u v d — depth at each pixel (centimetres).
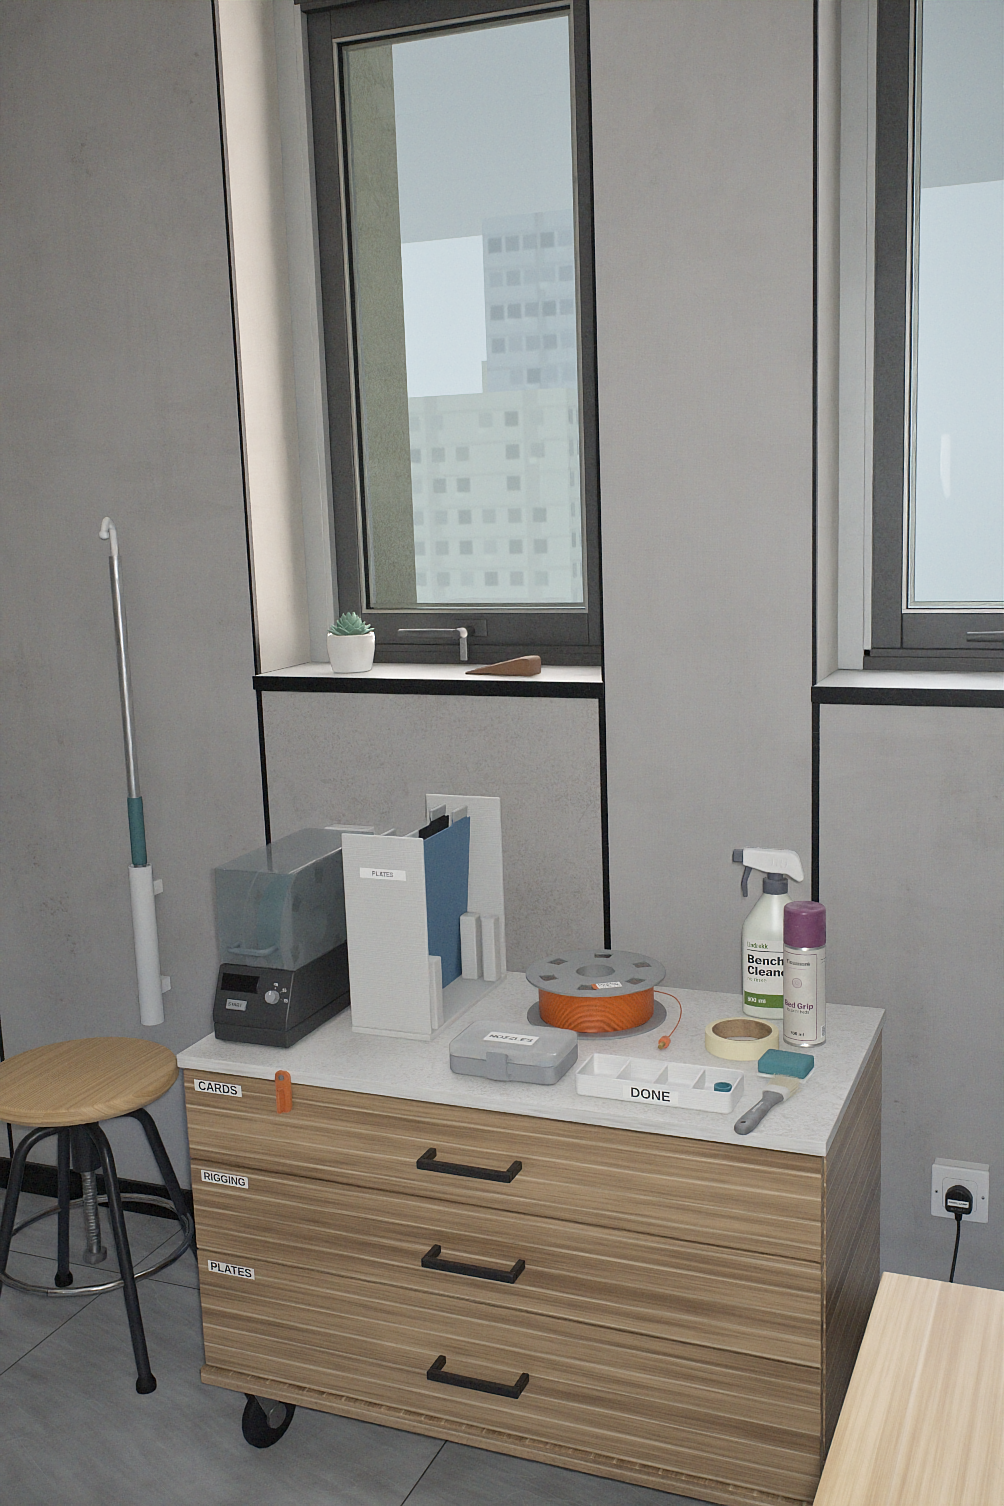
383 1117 192.2
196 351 253.0
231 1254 206.6
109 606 269.3
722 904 234.5
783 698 224.9
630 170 219.6
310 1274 201.3
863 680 226.2
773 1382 177.6
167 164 248.8
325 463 268.9
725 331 218.5
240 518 255.5
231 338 250.0
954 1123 226.5
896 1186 231.8
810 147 209.5
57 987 290.0
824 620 227.4
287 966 207.7
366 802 256.0
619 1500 204.1
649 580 229.7
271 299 259.7
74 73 252.5
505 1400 192.8
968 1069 224.2
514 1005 217.5
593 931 243.9
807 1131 172.3
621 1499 204.3
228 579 258.6
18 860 288.1
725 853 232.8
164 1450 218.3
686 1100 179.1
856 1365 106.4
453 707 246.4
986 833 217.0
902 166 225.3
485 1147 187.1
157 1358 241.7
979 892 218.9
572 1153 182.5
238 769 264.8
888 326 230.2
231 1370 210.2
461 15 247.2
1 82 258.3
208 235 248.2
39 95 255.9
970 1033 223.1
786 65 208.7
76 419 264.8
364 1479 210.3
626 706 234.8
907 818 221.0
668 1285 180.7
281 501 265.2
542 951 248.1
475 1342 193.0
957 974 222.3
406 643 271.2
